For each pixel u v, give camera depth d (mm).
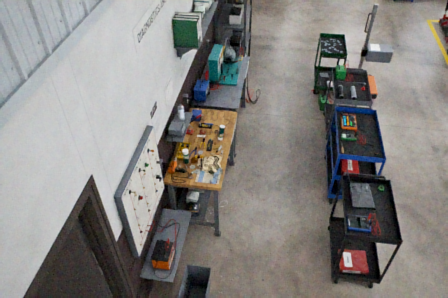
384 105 6525
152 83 3531
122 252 3208
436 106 6495
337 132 4666
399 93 6771
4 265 1745
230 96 5206
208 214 4904
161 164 3945
